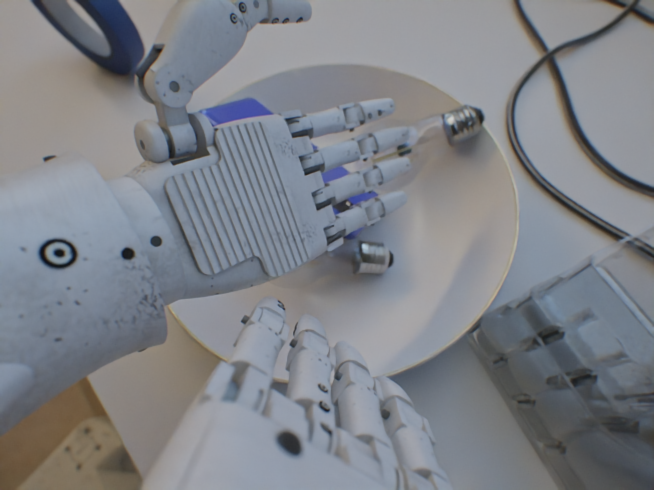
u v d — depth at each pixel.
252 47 0.441
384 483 0.080
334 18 0.452
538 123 0.362
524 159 0.338
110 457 0.665
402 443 0.117
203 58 0.144
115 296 0.107
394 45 0.424
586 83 0.378
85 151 0.393
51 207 0.100
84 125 0.409
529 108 0.370
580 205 0.314
